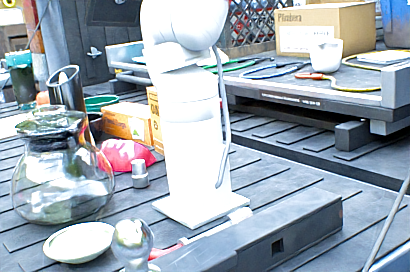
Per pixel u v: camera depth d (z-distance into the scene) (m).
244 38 1.736
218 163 0.736
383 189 0.792
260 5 1.751
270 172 0.901
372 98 0.934
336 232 0.665
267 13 1.776
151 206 0.816
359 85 1.105
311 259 0.611
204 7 0.658
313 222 0.630
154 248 0.633
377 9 1.769
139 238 0.476
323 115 1.156
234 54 1.719
